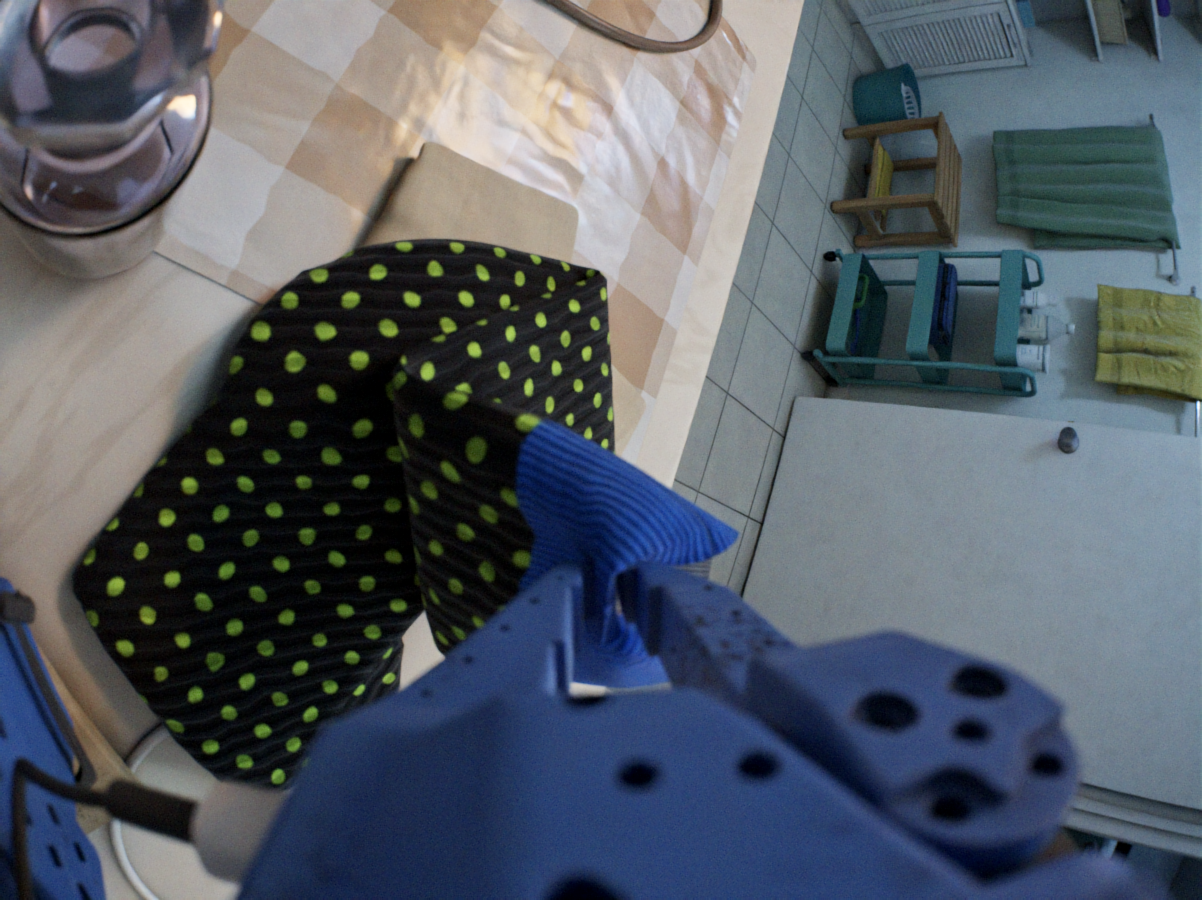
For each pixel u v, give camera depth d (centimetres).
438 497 13.8
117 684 13.4
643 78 25.0
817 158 207.9
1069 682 119.1
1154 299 139.4
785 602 185.6
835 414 193.4
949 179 194.8
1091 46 173.5
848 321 194.9
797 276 202.3
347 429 14.9
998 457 151.7
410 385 13.0
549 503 11.7
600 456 11.8
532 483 11.8
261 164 15.0
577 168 23.1
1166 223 138.2
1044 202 172.4
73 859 5.3
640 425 27.2
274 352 14.2
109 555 12.7
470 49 19.0
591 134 23.4
